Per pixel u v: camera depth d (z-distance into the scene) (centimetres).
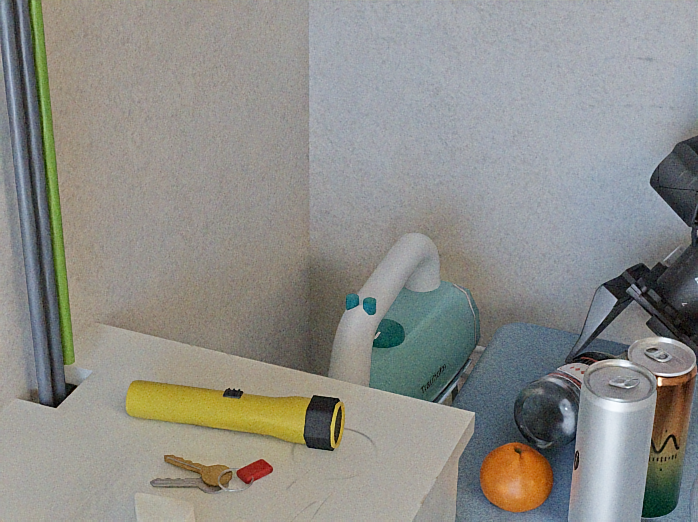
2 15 103.3
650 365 122.6
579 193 156.1
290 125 159.7
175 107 134.5
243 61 145.8
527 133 155.2
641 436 118.7
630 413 117.0
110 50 122.0
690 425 140.2
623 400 116.5
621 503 121.3
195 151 139.9
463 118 157.2
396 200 164.8
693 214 135.1
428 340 143.4
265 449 113.6
